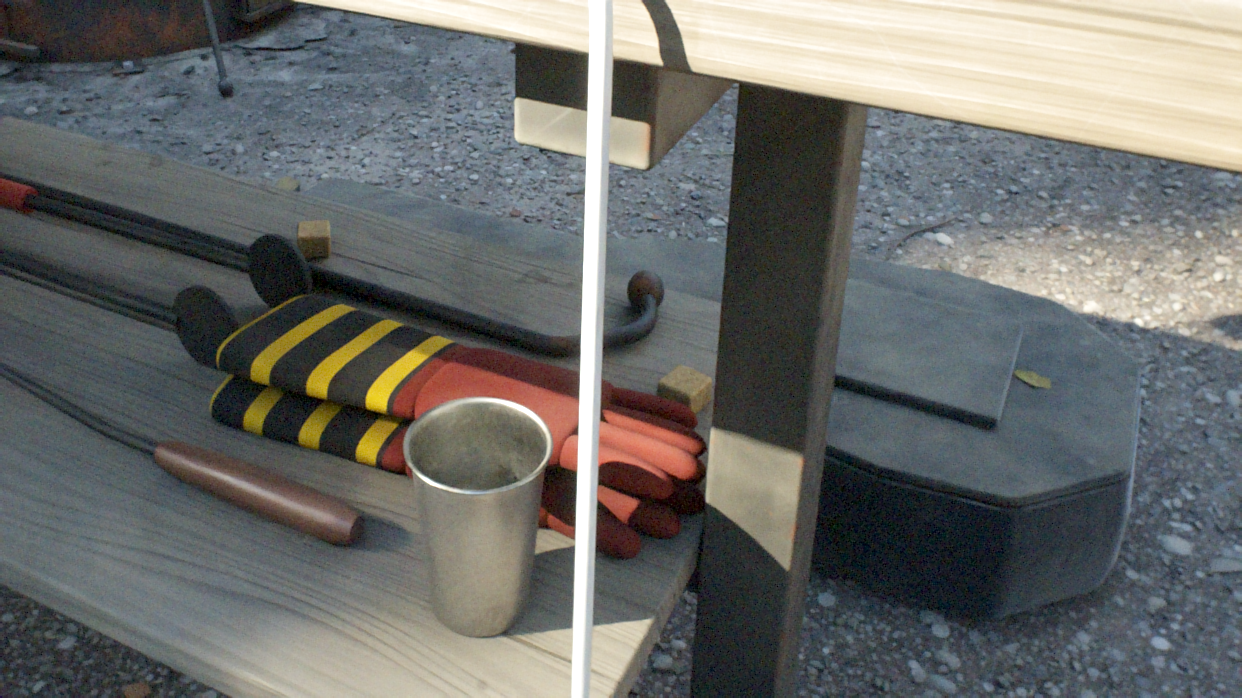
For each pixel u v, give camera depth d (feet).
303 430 2.789
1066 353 4.371
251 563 2.484
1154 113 0.926
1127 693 3.645
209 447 2.814
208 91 7.914
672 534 2.519
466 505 2.141
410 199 5.460
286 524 2.539
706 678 2.664
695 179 6.719
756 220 2.204
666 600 2.404
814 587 4.022
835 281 2.253
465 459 2.386
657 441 2.554
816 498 2.545
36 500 2.654
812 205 2.141
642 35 1.106
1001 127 0.988
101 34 8.225
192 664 2.300
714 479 2.459
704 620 2.607
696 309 3.336
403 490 2.680
